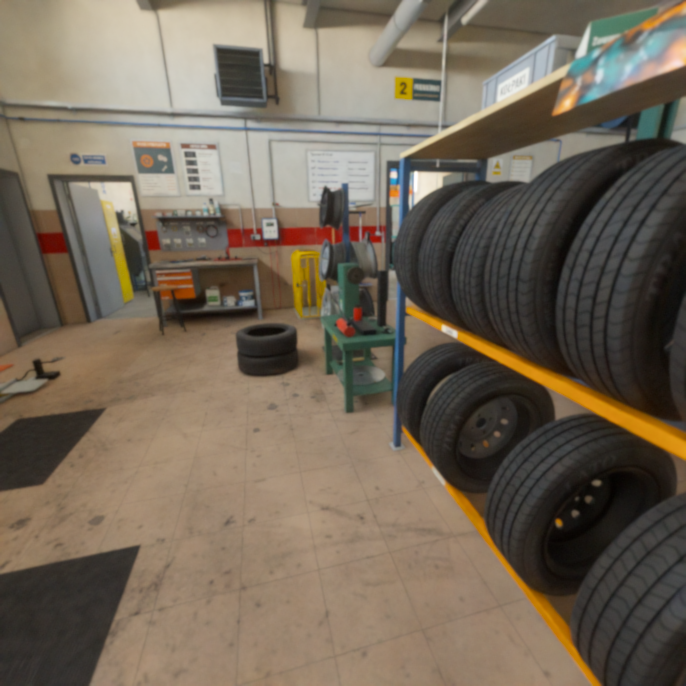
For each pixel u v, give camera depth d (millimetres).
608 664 753
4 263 4548
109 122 4689
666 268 615
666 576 696
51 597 1312
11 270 4662
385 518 1629
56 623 1224
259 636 1169
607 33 757
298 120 5266
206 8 4621
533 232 832
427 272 1364
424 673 1063
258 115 5032
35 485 1902
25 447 2243
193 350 4026
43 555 1488
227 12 4685
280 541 1522
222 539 1540
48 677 1074
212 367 3504
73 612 1257
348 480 1881
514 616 1211
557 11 5166
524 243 851
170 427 2439
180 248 5390
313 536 1543
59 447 2233
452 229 1260
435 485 1829
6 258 4593
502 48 5656
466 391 1404
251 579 1360
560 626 1033
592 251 704
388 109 5521
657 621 672
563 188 806
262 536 1550
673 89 887
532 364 1044
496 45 5620
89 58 4493
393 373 2584
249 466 2013
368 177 5753
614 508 1188
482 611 1228
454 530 1556
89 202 5618
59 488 1878
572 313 746
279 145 5306
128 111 4738
